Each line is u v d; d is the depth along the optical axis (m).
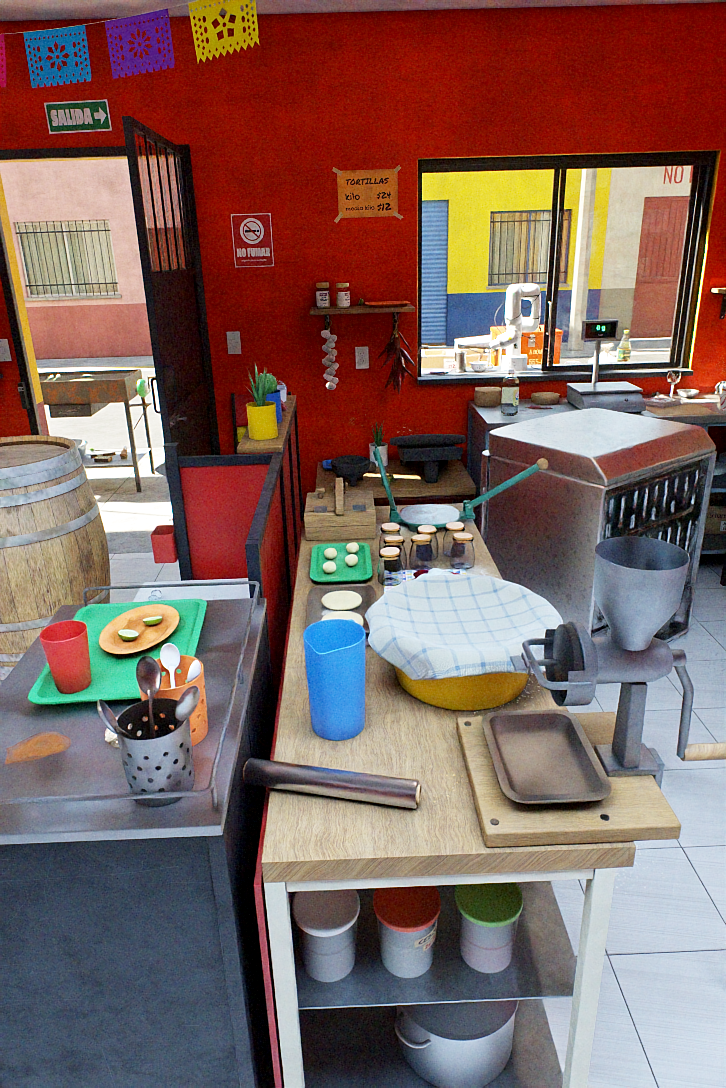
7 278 3.739
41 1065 1.224
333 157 3.577
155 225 2.926
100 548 3.217
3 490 2.849
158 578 4.119
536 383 4.011
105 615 1.612
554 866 1.102
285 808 1.188
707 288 3.850
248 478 2.431
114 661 1.432
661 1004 1.749
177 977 1.156
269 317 3.846
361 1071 1.454
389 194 3.643
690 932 1.927
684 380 4.027
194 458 2.391
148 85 3.444
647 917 1.973
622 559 1.154
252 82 3.451
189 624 1.566
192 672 1.146
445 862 1.094
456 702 1.408
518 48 3.429
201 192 3.618
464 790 1.215
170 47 2.855
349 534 2.265
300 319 3.854
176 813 1.044
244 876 1.224
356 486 3.692
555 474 2.777
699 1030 1.689
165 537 2.450
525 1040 1.501
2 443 3.309
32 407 3.984
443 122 3.533
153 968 1.148
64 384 5.313
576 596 2.835
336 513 2.227
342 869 1.094
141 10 3.250
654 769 1.189
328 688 1.291
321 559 2.124
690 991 1.777
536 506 2.891
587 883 1.149
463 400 4.035
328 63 3.431
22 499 2.881
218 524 2.489
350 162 3.587
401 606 1.541
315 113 3.505
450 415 4.064
